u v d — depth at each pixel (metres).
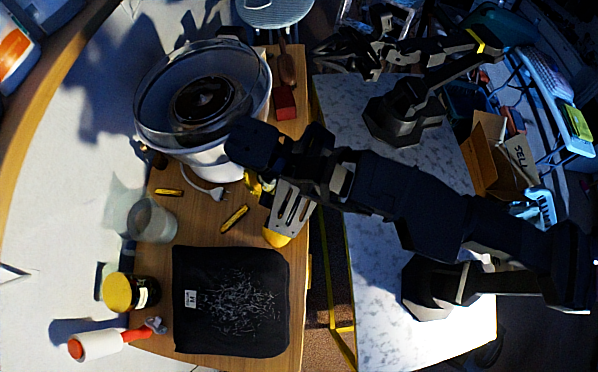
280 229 0.287
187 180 0.566
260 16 0.686
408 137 0.640
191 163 0.416
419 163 0.619
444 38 0.365
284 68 0.598
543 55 0.597
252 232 0.511
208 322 0.404
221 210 0.536
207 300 0.414
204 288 0.423
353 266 0.561
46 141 0.286
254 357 0.386
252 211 0.526
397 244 0.560
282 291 0.419
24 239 0.247
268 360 0.420
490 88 1.453
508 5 1.320
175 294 0.437
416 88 0.522
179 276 0.446
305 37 1.840
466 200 0.157
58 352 0.270
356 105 0.708
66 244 0.338
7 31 0.110
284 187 0.283
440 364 0.933
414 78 0.525
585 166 0.900
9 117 0.137
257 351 0.387
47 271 0.287
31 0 0.127
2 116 0.144
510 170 0.977
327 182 0.206
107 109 0.430
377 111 0.650
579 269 0.097
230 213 0.531
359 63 0.399
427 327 0.476
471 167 1.082
